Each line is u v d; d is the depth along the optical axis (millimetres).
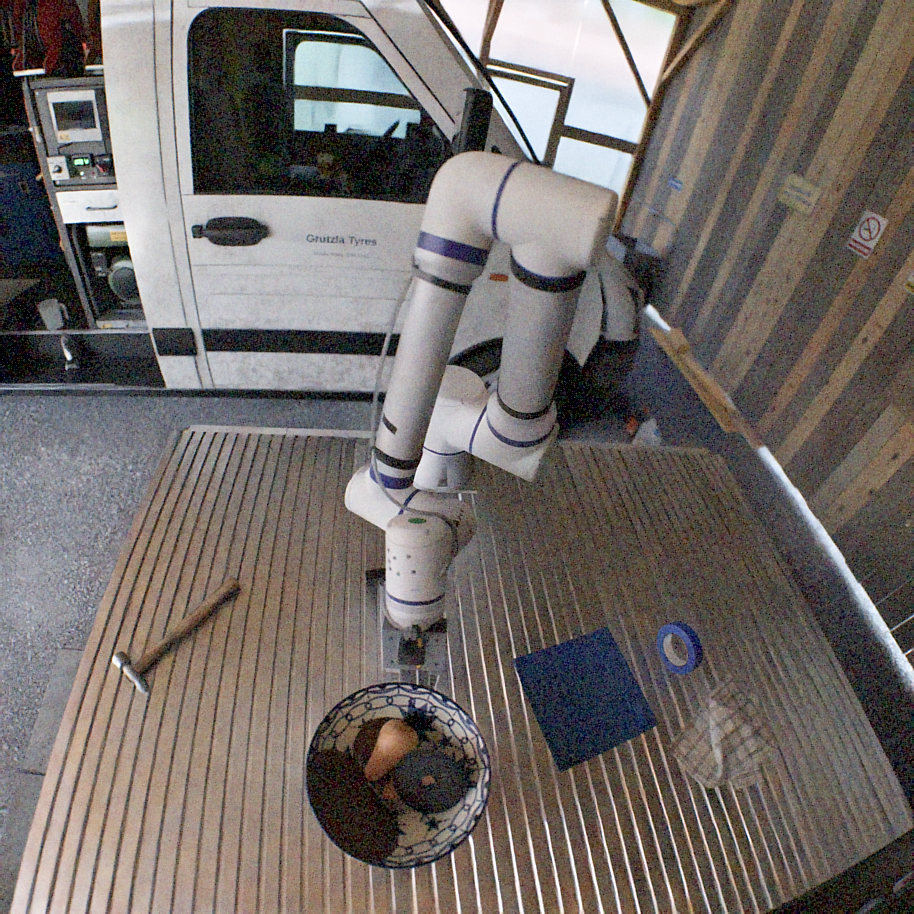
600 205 525
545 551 1167
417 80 1313
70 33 1184
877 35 1888
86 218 1601
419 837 615
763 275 3157
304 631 897
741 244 3363
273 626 888
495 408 994
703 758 823
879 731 1702
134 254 1495
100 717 663
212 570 956
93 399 2354
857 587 2385
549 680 917
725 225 3529
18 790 1010
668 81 4026
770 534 2596
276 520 1079
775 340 3087
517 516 1236
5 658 1285
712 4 3226
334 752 675
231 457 1206
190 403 2498
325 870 598
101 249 1790
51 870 470
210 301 1703
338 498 1182
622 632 1030
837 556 2563
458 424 1088
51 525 1731
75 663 1359
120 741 647
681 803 752
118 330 2001
